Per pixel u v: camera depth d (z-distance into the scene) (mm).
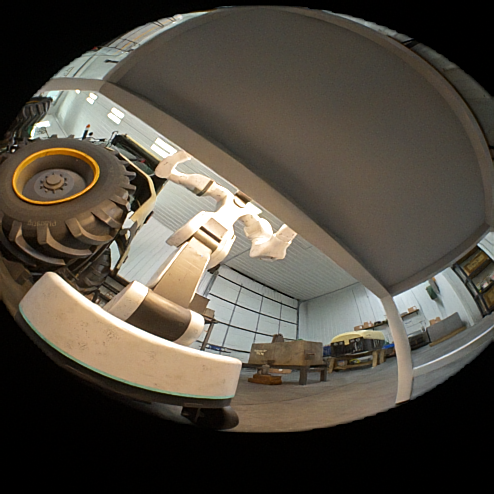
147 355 119
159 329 216
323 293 8505
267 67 192
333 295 8495
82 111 3299
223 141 310
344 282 7765
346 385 444
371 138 265
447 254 406
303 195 362
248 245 6839
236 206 955
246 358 3870
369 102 214
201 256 544
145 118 238
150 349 134
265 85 225
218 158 287
